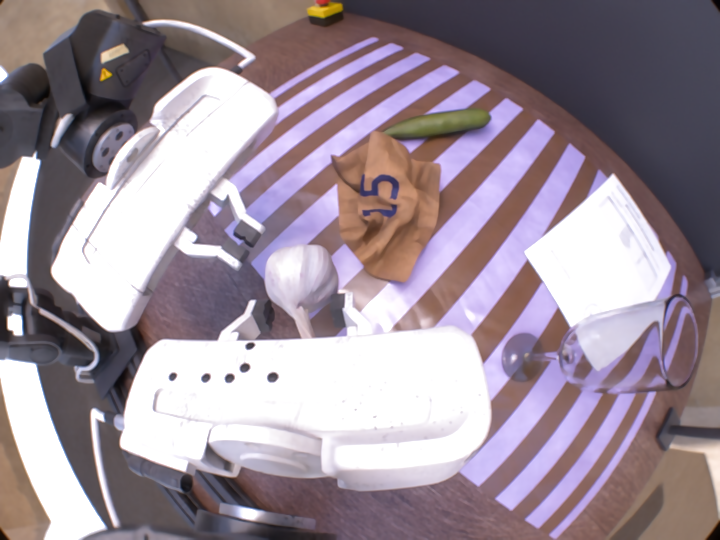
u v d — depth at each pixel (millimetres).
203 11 1056
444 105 397
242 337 170
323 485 248
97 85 92
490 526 204
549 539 174
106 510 723
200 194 152
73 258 108
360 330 153
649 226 294
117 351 280
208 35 158
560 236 307
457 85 413
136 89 126
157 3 1289
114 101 119
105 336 276
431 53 456
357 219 341
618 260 285
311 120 409
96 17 56
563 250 301
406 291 309
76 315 236
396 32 498
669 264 265
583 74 290
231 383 120
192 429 97
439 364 119
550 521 187
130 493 795
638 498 502
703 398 305
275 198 366
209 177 155
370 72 441
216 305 327
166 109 133
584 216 312
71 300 1217
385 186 305
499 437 245
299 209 356
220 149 158
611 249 291
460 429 84
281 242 344
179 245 151
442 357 121
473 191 341
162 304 336
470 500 223
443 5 381
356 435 94
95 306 115
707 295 228
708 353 283
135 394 111
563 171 340
